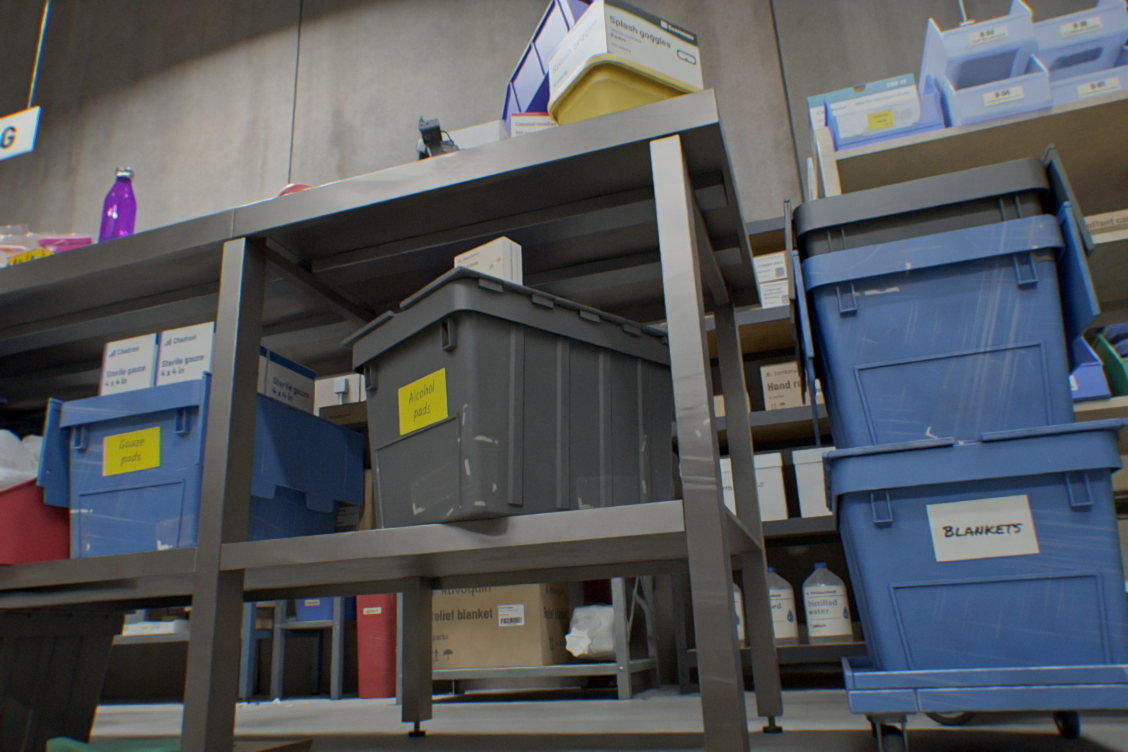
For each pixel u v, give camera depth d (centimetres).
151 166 550.4
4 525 149.2
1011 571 108.2
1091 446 106.2
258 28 552.5
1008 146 198.8
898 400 119.6
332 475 182.7
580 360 135.4
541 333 130.5
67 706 190.9
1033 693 98.3
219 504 137.3
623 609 280.1
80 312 194.2
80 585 185.6
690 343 117.0
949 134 193.6
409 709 191.5
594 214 154.9
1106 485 106.7
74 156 581.4
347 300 186.9
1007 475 108.6
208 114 545.4
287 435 168.9
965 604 109.3
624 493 136.7
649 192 151.2
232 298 149.2
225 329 147.7
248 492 143.7
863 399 121.0
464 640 304.0
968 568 110.0
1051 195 121.5
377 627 347.9
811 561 341.6
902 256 121.4
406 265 172.1
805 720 186.0
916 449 113.5
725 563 107.3
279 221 149.7
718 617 105.5
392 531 125.1
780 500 297.3
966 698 100.5
